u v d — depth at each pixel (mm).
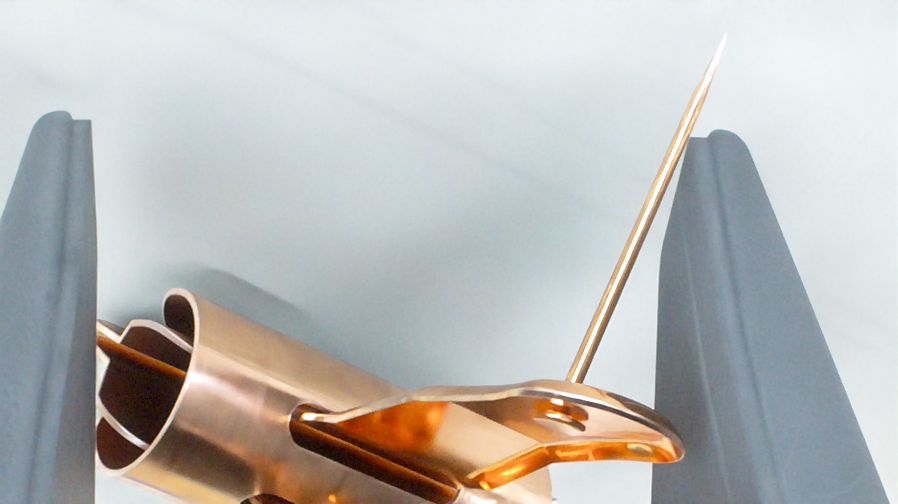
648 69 125
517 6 120
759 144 130
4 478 105
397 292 140
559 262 138
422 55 123
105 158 129
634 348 146
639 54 124
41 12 119
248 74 124
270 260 137
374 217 134
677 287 127
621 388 149
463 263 138
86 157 118
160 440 130
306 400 134
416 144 129
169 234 135
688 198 124
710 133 124
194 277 138
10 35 120
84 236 117
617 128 129
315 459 134
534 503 144
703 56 124
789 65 125
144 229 134
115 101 125
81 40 121
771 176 133
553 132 129
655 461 123
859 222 136
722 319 116
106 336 141
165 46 122
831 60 125
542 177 132
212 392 130
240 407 131
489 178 132
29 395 108
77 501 119
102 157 129
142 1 119
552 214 135
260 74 124
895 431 154
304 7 120
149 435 132
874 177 133
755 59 124
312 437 147
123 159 129
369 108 126
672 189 133
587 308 142
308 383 135
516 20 121
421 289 140
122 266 137
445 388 124
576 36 123
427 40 122
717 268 118
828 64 125
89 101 125
